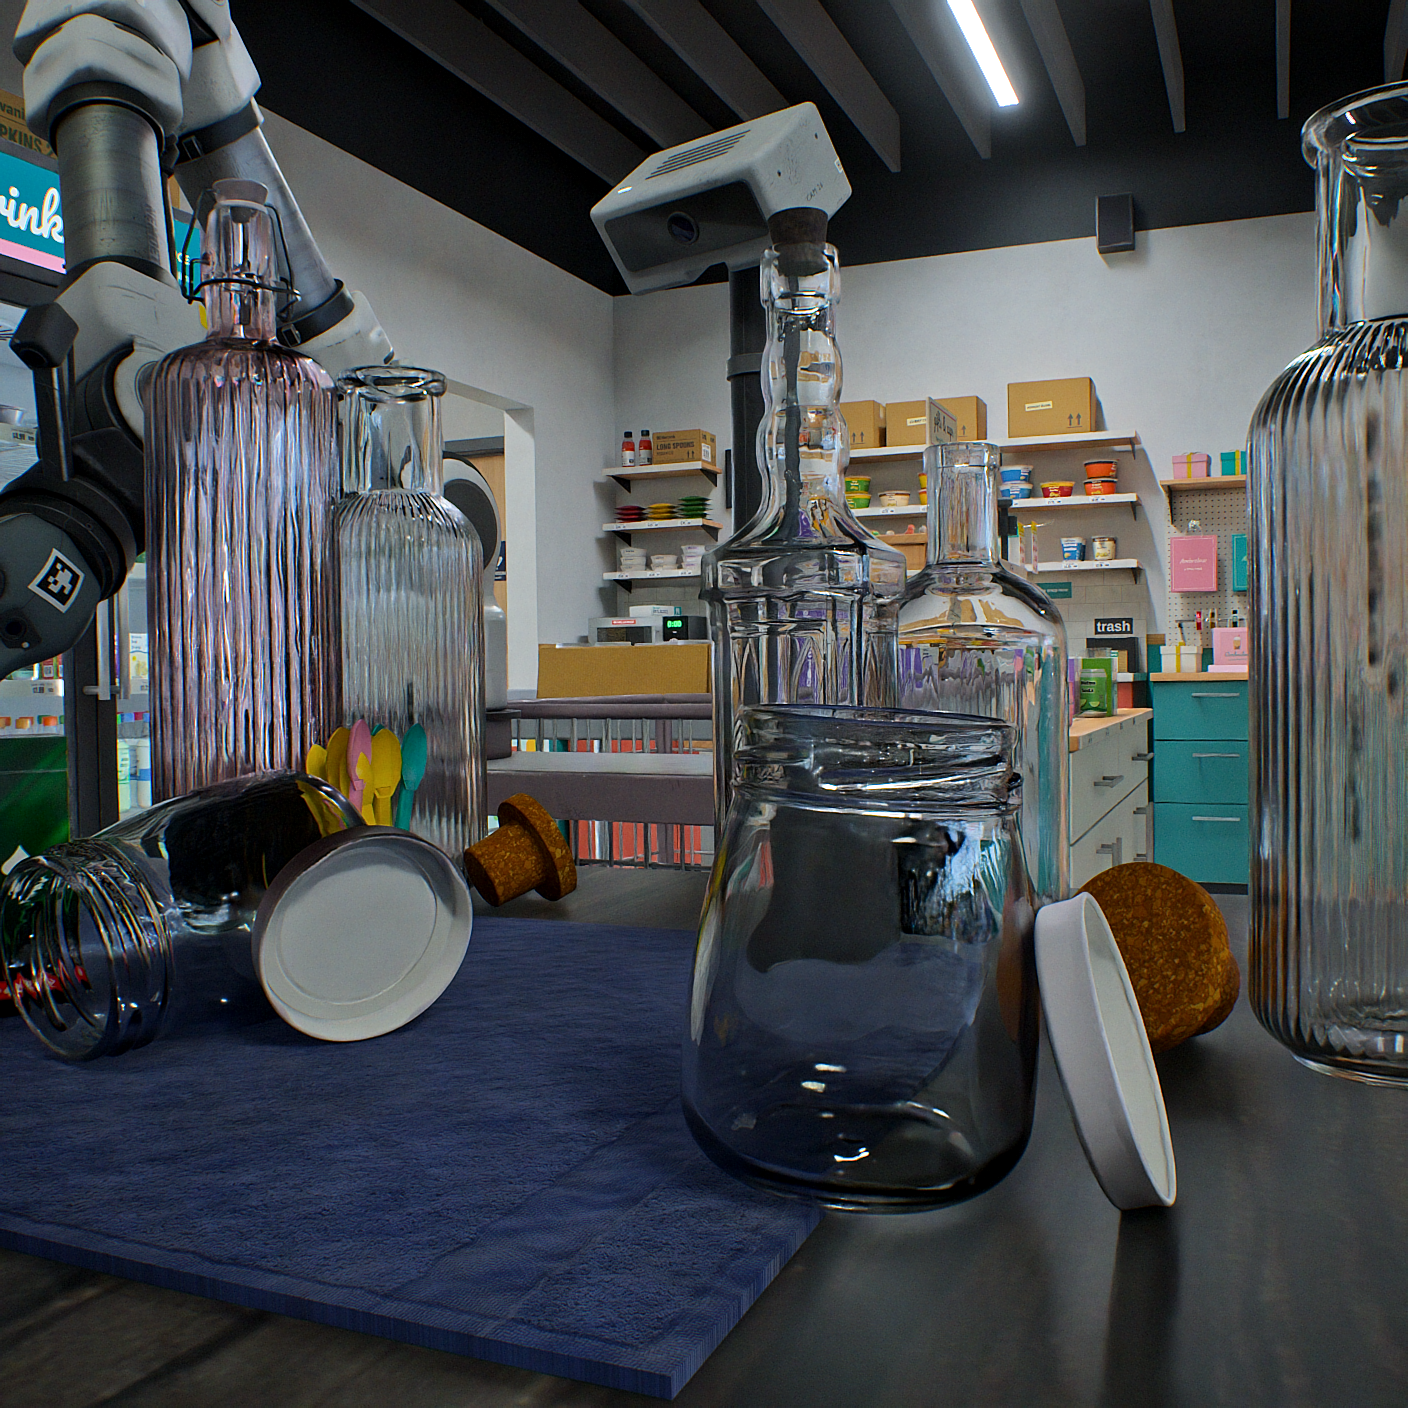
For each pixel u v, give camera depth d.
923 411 5.944
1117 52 5.575
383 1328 0.233
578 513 6.429
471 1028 0.427
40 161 2.718
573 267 6.388
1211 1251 0.263
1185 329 5.761
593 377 6.575
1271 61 5.596
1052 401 5.735
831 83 5.241
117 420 0.643
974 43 4.884
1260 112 5.620
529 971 0.509
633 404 6.742
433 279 5.319
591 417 6.554
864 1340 0.231
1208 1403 0.208
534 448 6.051
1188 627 5.754
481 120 5.640
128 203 0.714
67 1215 0.277
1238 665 5.307
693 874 0.778
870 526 6.306
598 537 6.618
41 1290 0.252
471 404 7.090
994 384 6.074
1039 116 5.963
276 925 0.396
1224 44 5.496
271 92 4.441
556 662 2.166
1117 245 5.758
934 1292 0.249
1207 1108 0.350
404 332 5.141
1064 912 0.286
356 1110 0.346
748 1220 0.273
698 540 6.631
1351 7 5.164
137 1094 0.360
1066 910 0.287
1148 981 0.392
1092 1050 0.262
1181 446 5.782
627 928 0.593
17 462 3.210
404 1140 0.323
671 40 4.869
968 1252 0.266
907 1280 0.254
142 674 3.127
